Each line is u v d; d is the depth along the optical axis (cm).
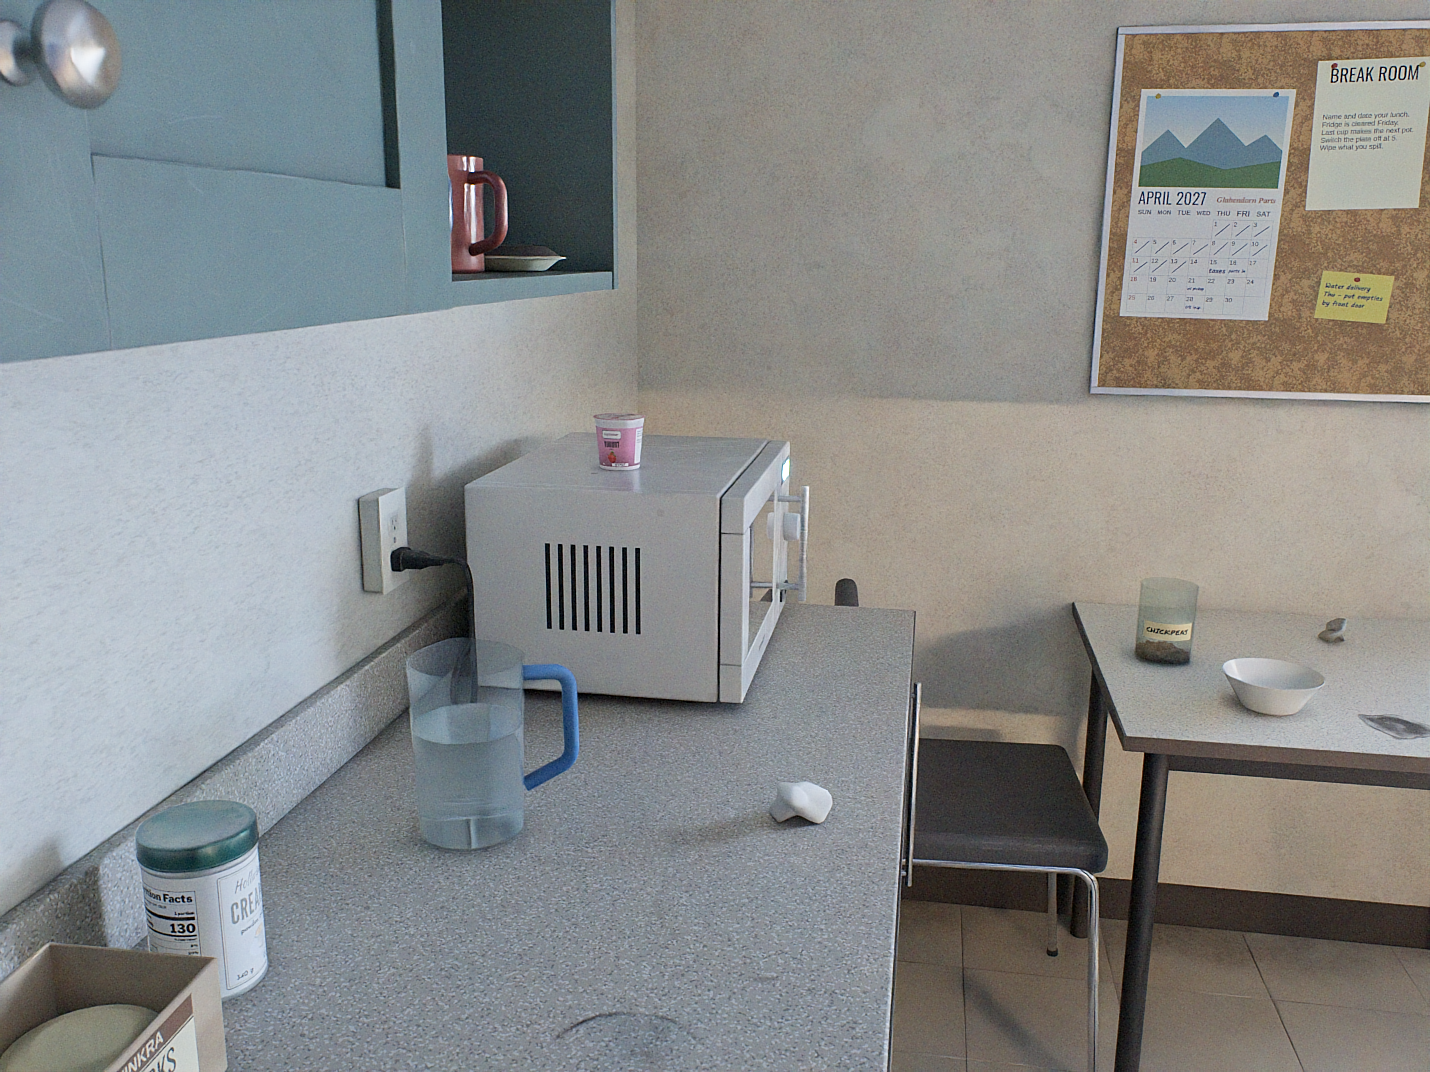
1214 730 190.7
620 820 121.5
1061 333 250.6
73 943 91.6
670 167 256.8
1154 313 245.3
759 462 167.5
